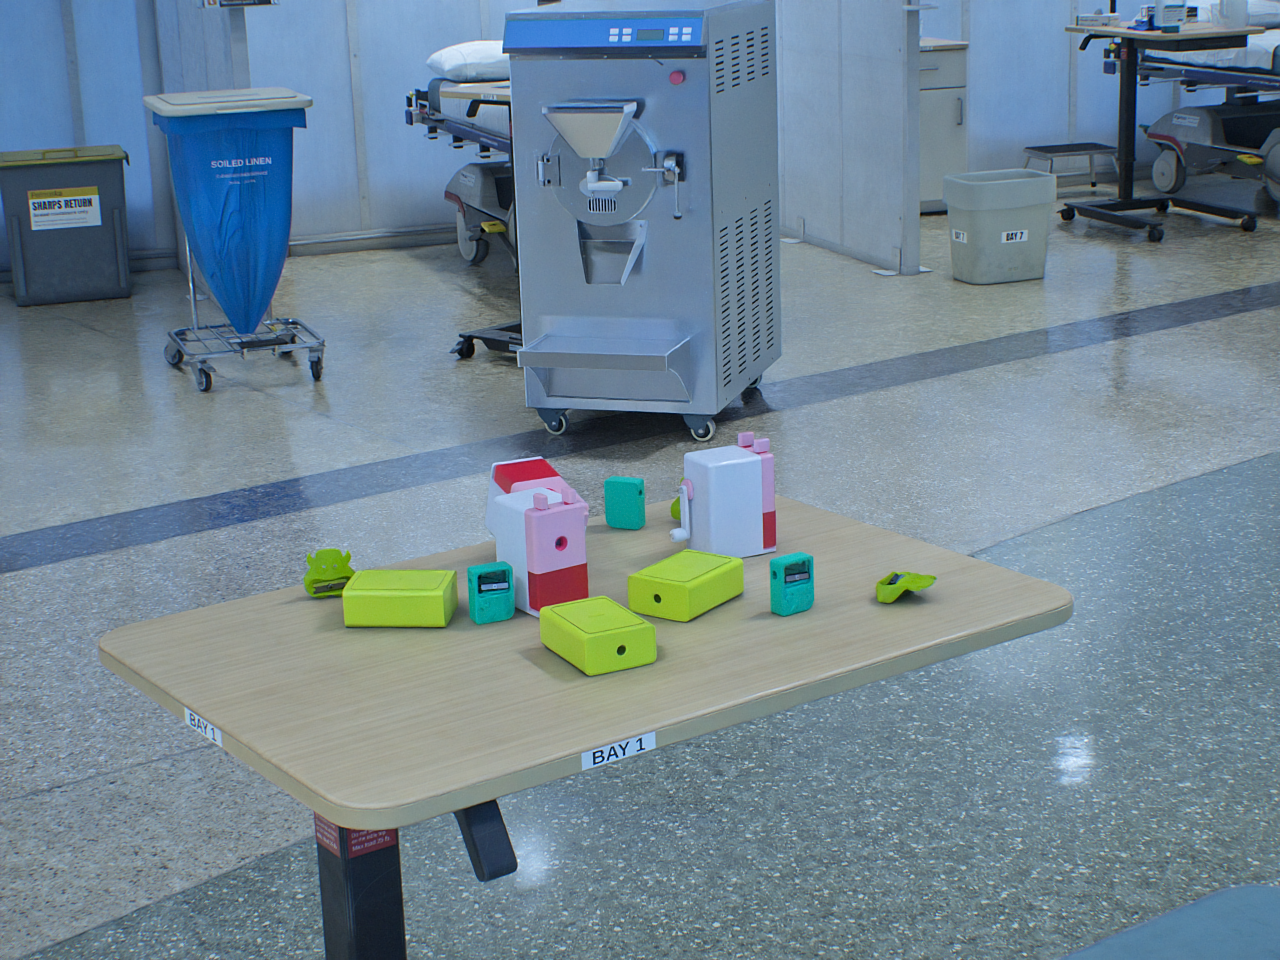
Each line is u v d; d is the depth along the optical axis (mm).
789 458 5878
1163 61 10085
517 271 7088
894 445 5973
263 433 6353
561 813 3692
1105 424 6116
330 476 5862
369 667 1874
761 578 2074
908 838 3550
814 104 9067
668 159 5821
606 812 3690
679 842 3565
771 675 1822
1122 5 10513
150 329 7934
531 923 3306
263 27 9121
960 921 3264
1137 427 6071
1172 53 9988
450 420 6428
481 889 3423
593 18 5830
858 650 1873
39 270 8450
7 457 6183
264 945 3267
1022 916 3273
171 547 5275
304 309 8208
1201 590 4701
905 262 8457
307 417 6526
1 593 4971
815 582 2057
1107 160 10687
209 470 5966
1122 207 9588
